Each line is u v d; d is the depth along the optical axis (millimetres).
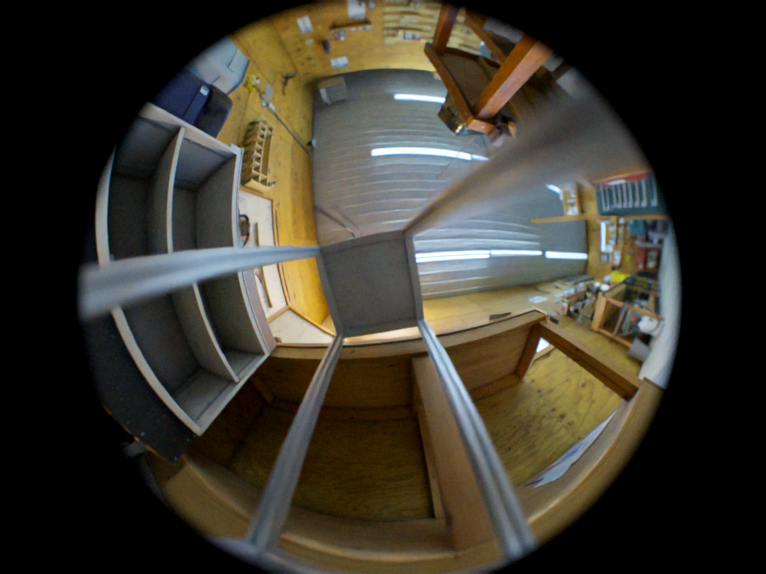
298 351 771
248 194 905
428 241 2915
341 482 390
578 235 2367
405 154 2353
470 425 187
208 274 125
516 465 243
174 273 69
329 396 933
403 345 748
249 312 604
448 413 354
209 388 326
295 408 922
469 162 2290
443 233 2857
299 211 2136
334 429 793
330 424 836
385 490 345
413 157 2370
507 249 2845
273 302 1397
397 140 2231
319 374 441
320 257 624
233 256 178
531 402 570
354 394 913
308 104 1488
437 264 3041
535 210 2443
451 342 692
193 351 399
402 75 1267
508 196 86
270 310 1329
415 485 354
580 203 871
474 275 3078
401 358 687
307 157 2142
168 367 218
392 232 594
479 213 2674
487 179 88
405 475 427
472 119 327
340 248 614
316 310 2628
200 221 439
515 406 622
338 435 743
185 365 328
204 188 376
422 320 680
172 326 302
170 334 280
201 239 474
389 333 2151
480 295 2988
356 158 2401
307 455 546
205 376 386
